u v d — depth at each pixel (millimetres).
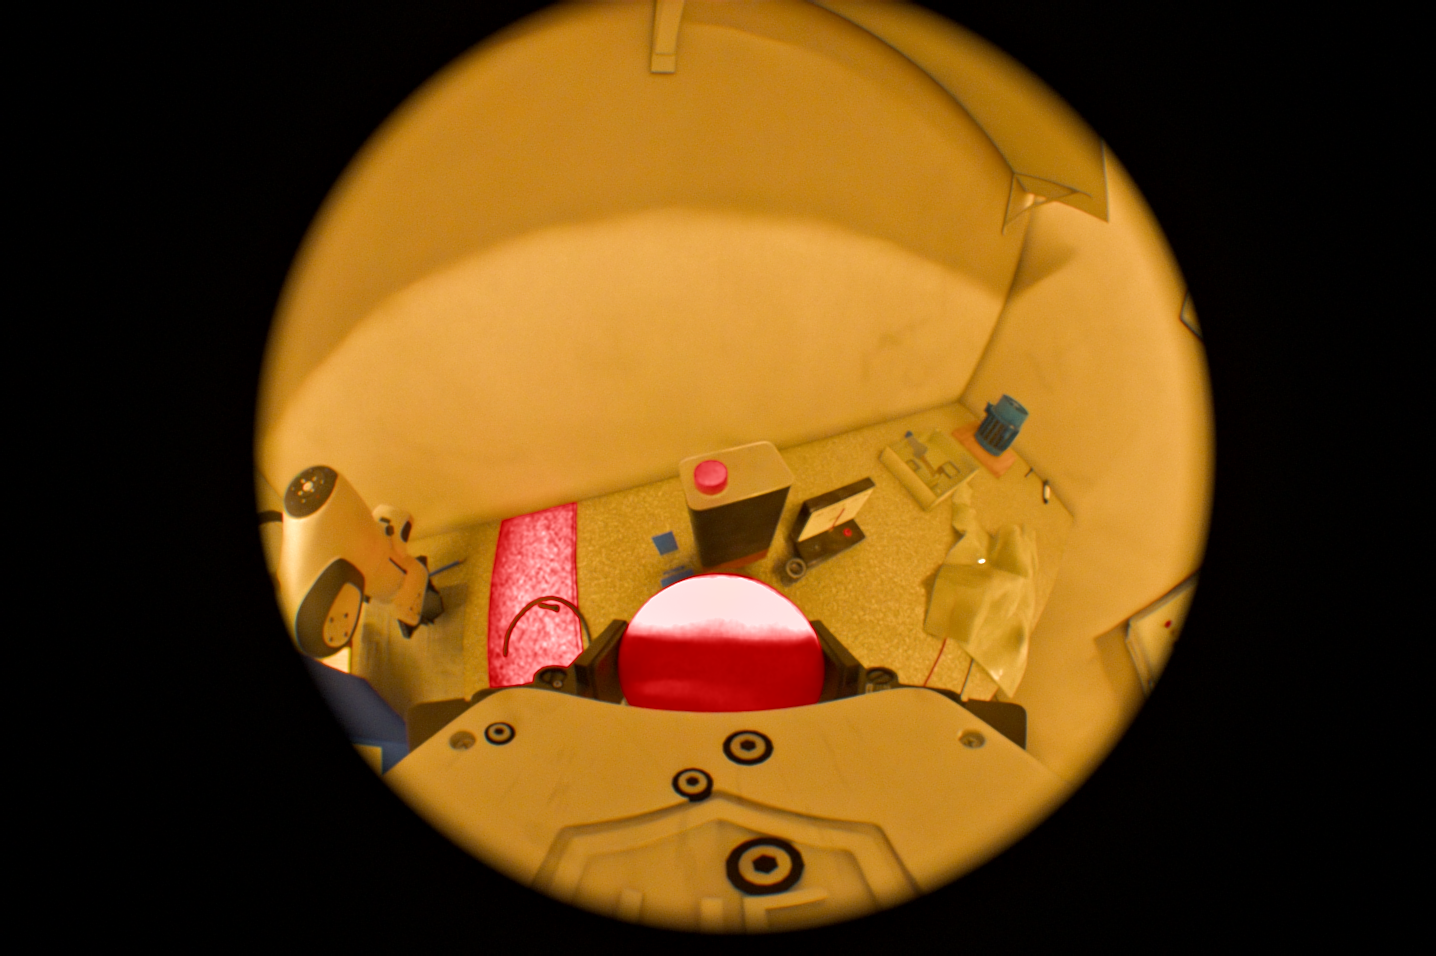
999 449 526
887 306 384
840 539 362
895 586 334
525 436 309
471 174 81
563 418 320
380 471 193
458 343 189
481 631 234
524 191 127
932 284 375
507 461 320
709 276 269
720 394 398
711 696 66
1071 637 287
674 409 385
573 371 284
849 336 405
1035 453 515
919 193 235
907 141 166
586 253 201
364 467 167
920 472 502
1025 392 516
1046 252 280
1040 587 275
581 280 218
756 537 303
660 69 74
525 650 234
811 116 144
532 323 224
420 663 146
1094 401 288
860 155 188
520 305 204
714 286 280
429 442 232
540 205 145
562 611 287
